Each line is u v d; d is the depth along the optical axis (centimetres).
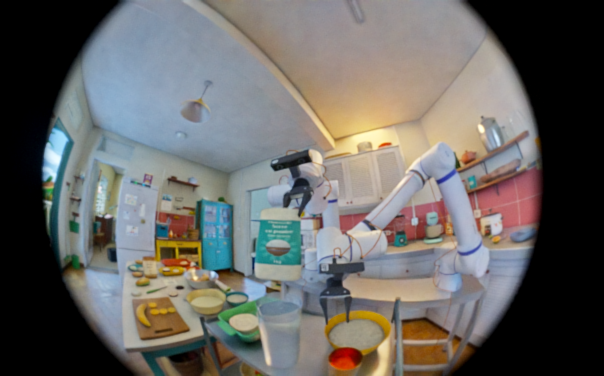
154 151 220.5
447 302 29.2
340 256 39.1
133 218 132.1
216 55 88.4
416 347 37.0
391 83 115.5
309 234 183.7
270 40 83.3
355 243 42.8
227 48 71.9
